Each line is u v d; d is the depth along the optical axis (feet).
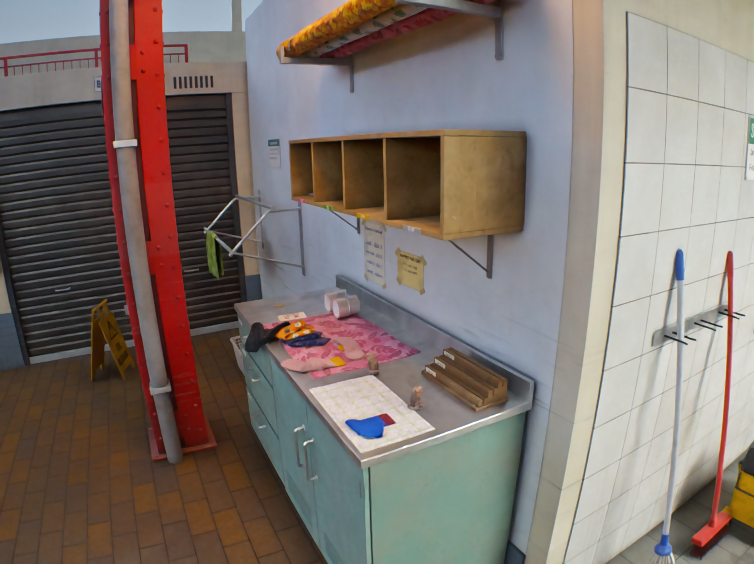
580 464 4.765
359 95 7.395
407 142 5.091
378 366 5.649
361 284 8.387
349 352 6.183
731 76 4.550
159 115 7.225
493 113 4.850
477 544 5.212
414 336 6.727
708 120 4.457
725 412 5.504
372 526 4.372
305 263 10.874
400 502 4.452
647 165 4.077
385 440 4.329
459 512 4.895
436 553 4.916
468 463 4.747
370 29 5.447
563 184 4.205
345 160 5.957
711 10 4.169
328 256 9.562
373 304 7.826
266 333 6.692
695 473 6.591
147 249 7.660
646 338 4.729
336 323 7.285
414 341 6.557
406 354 6.149
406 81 6.173
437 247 6.171
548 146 4.281
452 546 5.008
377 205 6.310
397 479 4.355
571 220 4.193
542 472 4.970
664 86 3.972
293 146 7.717
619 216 4.065
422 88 5.885
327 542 5.610
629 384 4.787
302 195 7.994
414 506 4.555
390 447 4.245
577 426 4.540
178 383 8.432
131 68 6.836
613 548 5.818
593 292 4.130
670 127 4.138
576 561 5.378
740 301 5.817
